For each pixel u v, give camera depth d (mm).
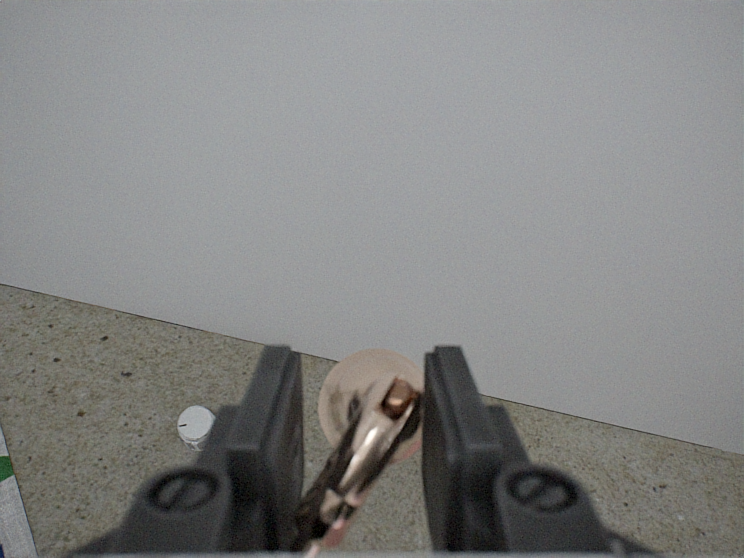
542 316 209
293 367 113
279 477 90
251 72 144
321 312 241
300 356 120
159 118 164
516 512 75
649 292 184
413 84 137
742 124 128
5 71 161
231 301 249
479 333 228
